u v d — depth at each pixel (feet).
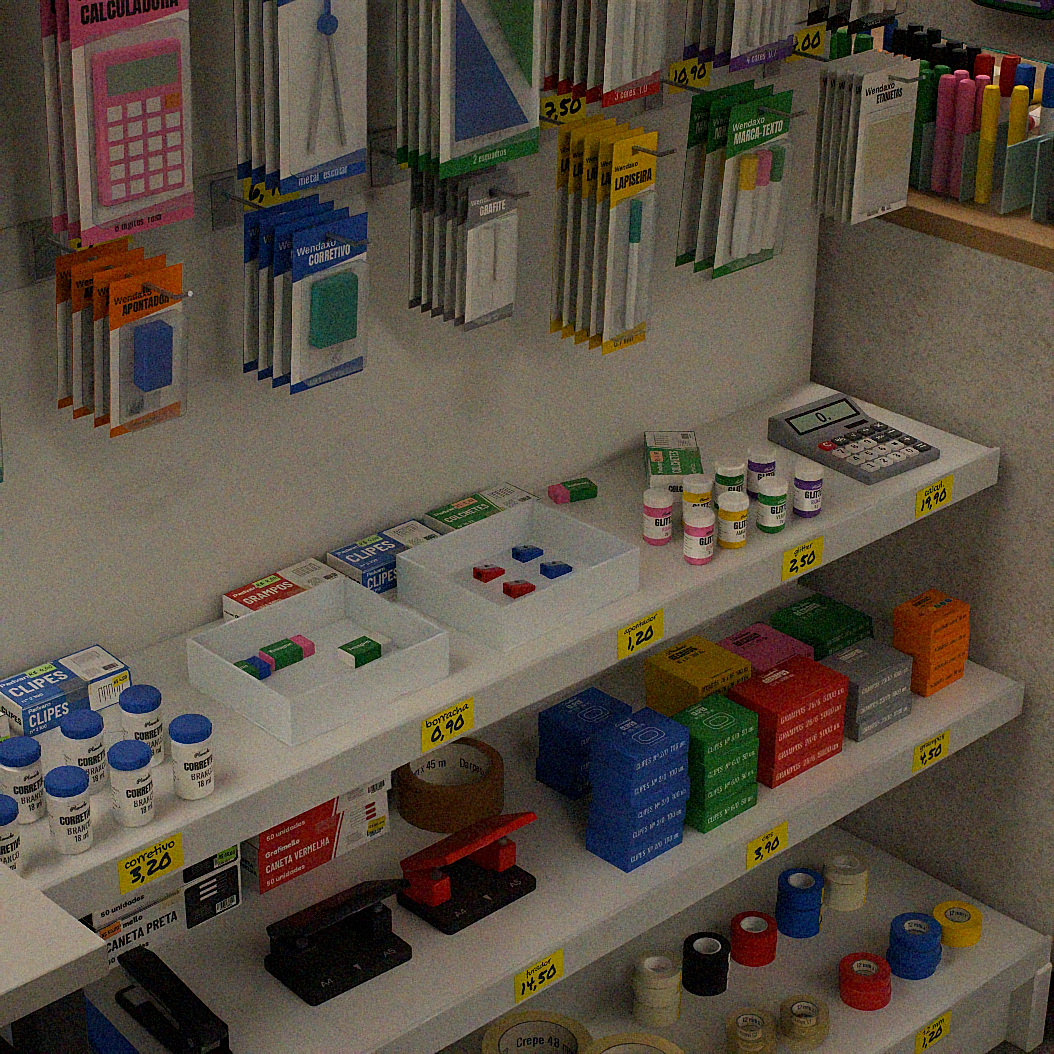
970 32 15.148
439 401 7.357
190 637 6.599
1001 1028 8.735
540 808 7.606
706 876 7.346
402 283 7.087
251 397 6.824
